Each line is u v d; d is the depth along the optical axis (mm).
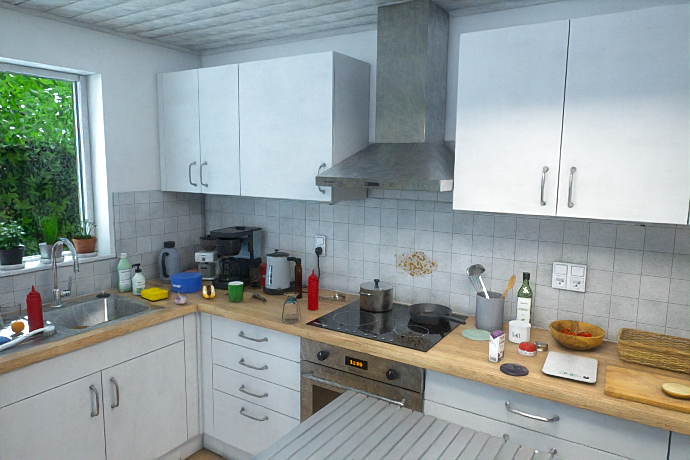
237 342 2435
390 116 2209
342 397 1787
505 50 1819
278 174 2472
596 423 1574
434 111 2204
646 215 1634
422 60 2099
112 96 2679
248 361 2408
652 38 1573
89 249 2651
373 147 2232
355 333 2084
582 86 1695
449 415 1852
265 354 2340
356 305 2490
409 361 1877
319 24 2489
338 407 1728
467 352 1905
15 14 2246
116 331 2133
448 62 2297
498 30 1825
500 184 1882
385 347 1946
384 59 2195
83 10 2297
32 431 1903
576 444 1615
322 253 2785
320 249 2768
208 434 2634
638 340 1936
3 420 1811
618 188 1670
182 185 2874
